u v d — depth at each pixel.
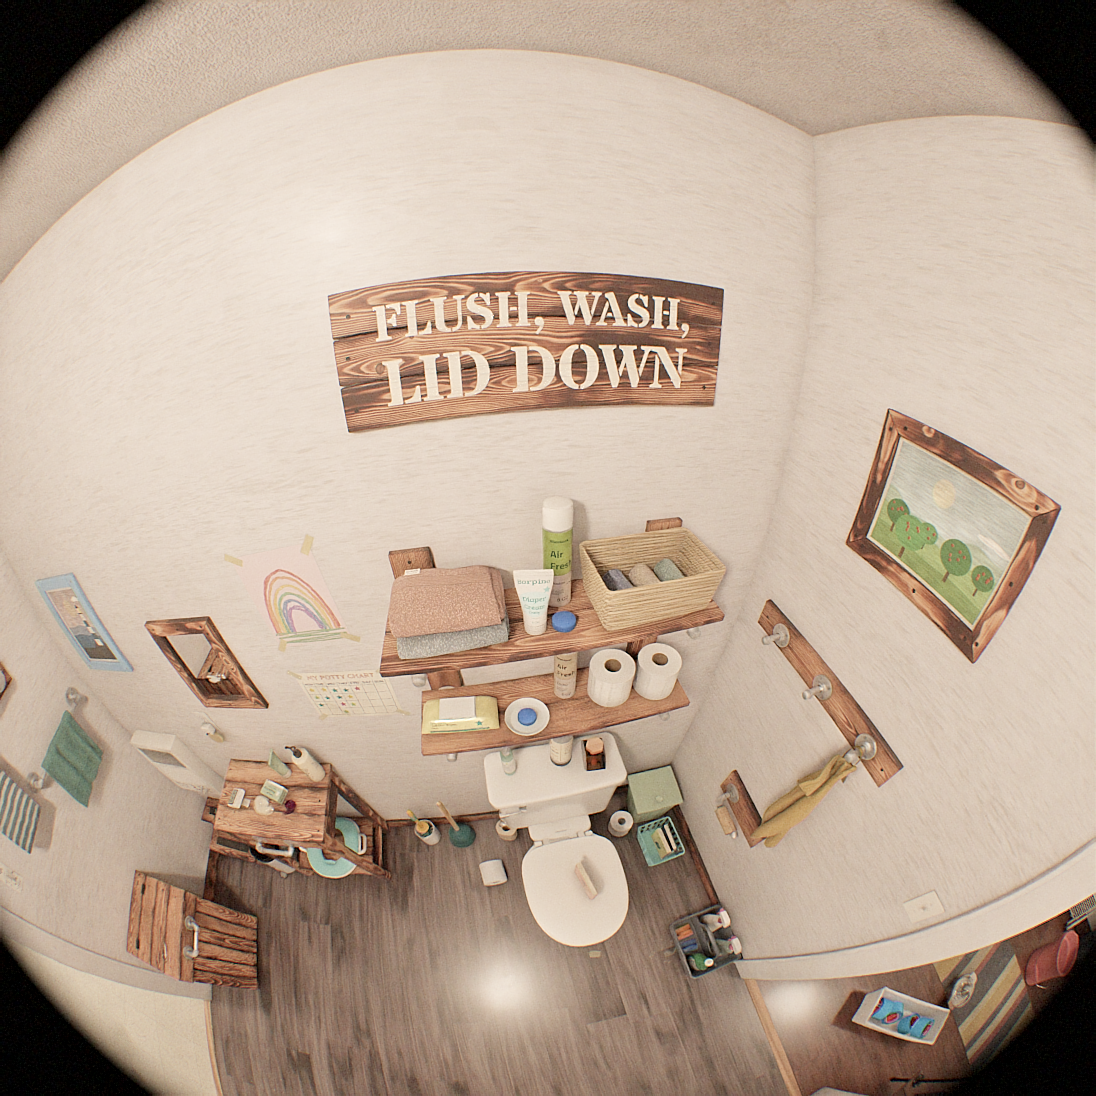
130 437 0.458
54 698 0.509
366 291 0.477
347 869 1.170
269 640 0.803
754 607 1.040
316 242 0.418
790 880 0.761
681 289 0.571
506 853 1.477
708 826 1.304
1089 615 0.147
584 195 0.468
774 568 0.940
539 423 0.682
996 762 0.275
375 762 1.179
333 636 0.836
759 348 0.674
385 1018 0.674
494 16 0.180
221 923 0.681
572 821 1.319
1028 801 0.178
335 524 0.693
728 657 1.191
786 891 0.764
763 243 0.545
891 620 0.568
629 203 0.485
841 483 0.678
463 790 1.409
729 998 0.747
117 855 0.496
